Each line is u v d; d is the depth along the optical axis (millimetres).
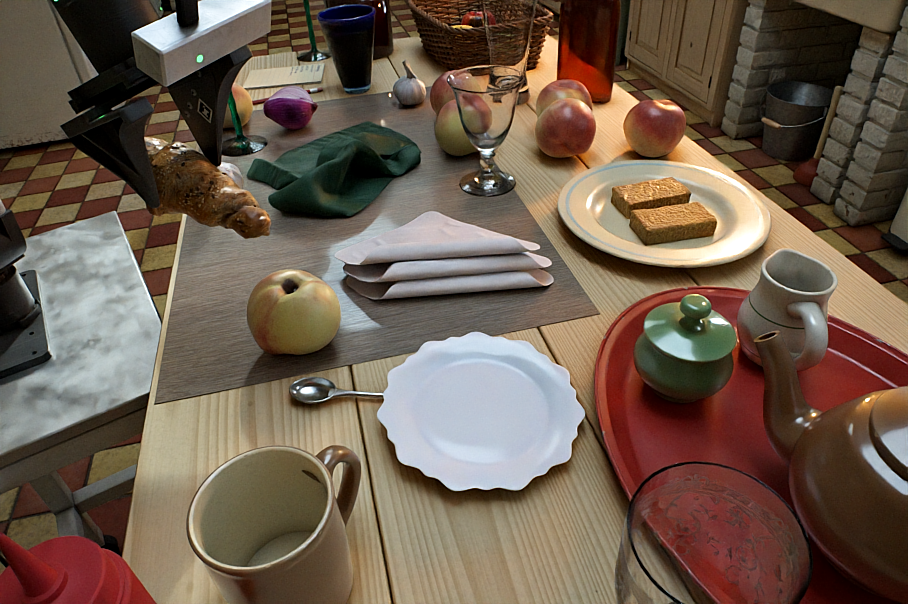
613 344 544
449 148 860
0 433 595
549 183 815
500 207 770
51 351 687
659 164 797
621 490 449
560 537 423
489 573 405
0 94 2749
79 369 663
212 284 670
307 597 347
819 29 2440
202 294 657
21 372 663
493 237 618
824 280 500
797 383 414
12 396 635
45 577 224
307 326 533
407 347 578
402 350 575
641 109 821
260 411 525
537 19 1084
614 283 641
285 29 4413
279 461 381
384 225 749
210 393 544
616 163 802
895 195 2051
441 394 515
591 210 727
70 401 626
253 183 852
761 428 484
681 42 2861
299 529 426
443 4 1288
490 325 597
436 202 787
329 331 549
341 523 368
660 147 824
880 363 522
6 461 581
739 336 537
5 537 210
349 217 768
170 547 428
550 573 403
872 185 1995
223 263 701
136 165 441
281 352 556
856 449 348
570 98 829
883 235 1979
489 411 502
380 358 568
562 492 450
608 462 469
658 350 480
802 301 479
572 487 453
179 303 647
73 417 609
